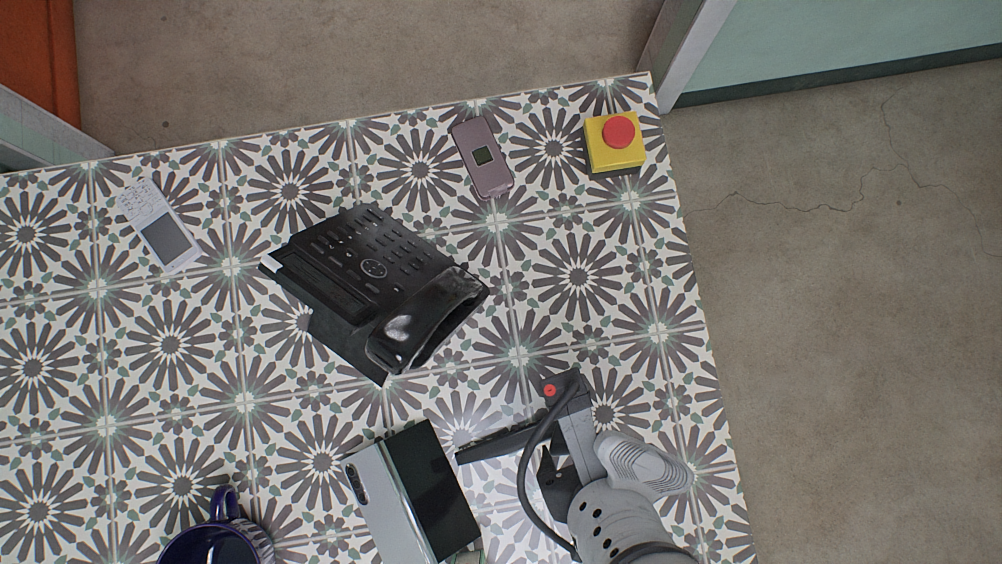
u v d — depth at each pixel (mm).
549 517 763
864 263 1680
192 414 785
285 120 1752
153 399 788
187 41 1791
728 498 766
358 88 1766
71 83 1740
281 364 794
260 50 1786
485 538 760
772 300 1666
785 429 1613
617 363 793
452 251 816
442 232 820
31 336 801
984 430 1610
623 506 490
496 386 789
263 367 794
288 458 776
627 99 849
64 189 832
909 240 1690
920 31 1525
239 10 1806
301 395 788
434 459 763
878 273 1676
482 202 827
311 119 1752
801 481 1592
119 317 805
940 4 1410
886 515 1578
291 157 838
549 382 524
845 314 1659
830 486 1590
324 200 828
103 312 806
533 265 813
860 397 1625
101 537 762
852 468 1597
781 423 1615
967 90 1757
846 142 1735
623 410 783
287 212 826
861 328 1653
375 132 843
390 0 1809
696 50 1409
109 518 766
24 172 836
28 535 763
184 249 808
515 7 1803
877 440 1607
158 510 767
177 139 1745
